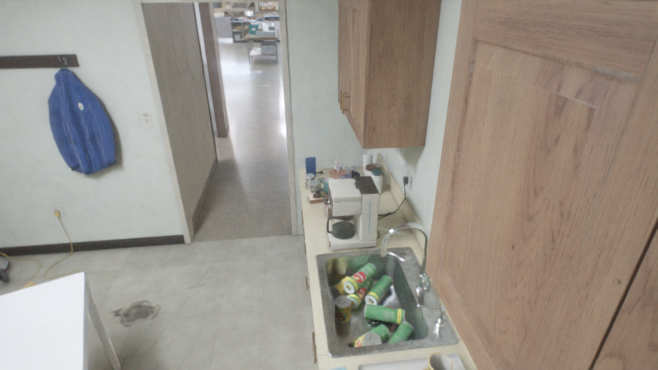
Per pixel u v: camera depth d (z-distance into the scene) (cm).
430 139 182.5
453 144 83.0
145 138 304.6
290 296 291.8
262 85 933.5
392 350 141.4
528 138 57.0
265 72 1083.4
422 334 156.7
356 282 181.9
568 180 49.3
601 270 44.6
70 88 271.4
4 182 305.4
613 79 42.3
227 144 578.8
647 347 39.1
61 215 323.7
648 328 38.9
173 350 247.8
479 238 74.0
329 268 192.4
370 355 139.9
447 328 150.6
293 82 300.2
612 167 42.2
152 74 282.7
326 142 326.7
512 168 61.6
